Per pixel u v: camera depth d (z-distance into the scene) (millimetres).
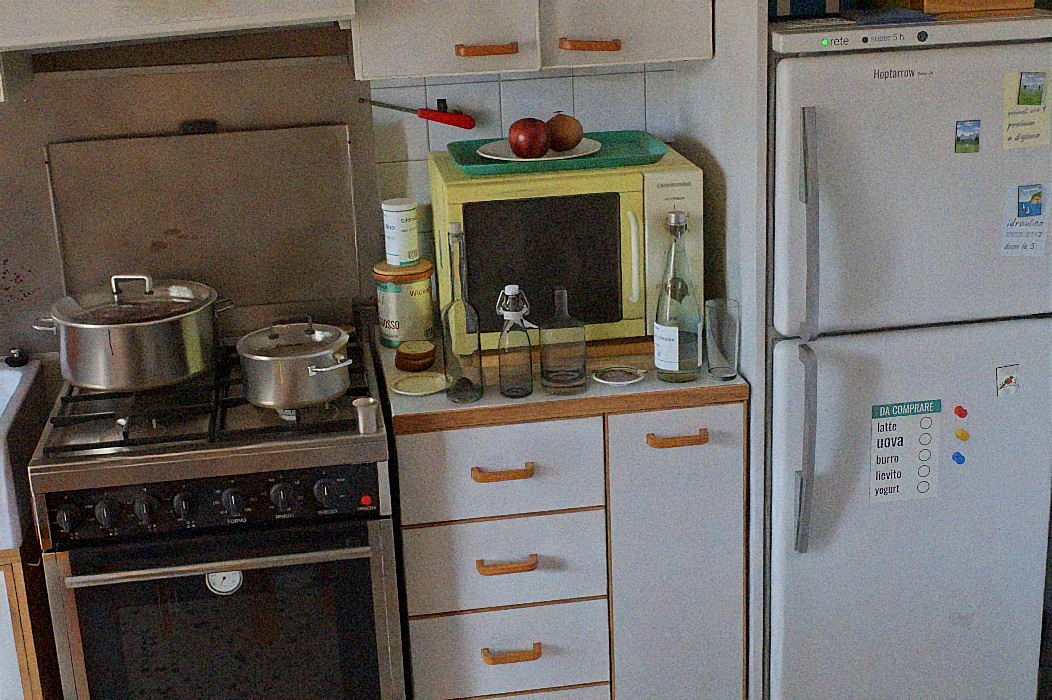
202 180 2960
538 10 2669
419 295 2958
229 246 3007
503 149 2897
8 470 2659
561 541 2750
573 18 2700
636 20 2719
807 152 2512
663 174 2717
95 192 2935
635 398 2680
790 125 2521
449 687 2803
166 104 2947
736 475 2765
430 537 2707
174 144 2931
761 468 2746
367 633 2678
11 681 2794
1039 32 2545
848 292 2626
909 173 2578
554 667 2825
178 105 2951
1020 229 2640
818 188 2515
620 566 2784
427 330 2991
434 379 2767
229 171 2963
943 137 2568
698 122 2926
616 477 2729
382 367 2893
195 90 2948
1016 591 2862
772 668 2852
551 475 2708
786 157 2538
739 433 2740
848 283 2621
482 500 2701
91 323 2693
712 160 2848
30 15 2473
